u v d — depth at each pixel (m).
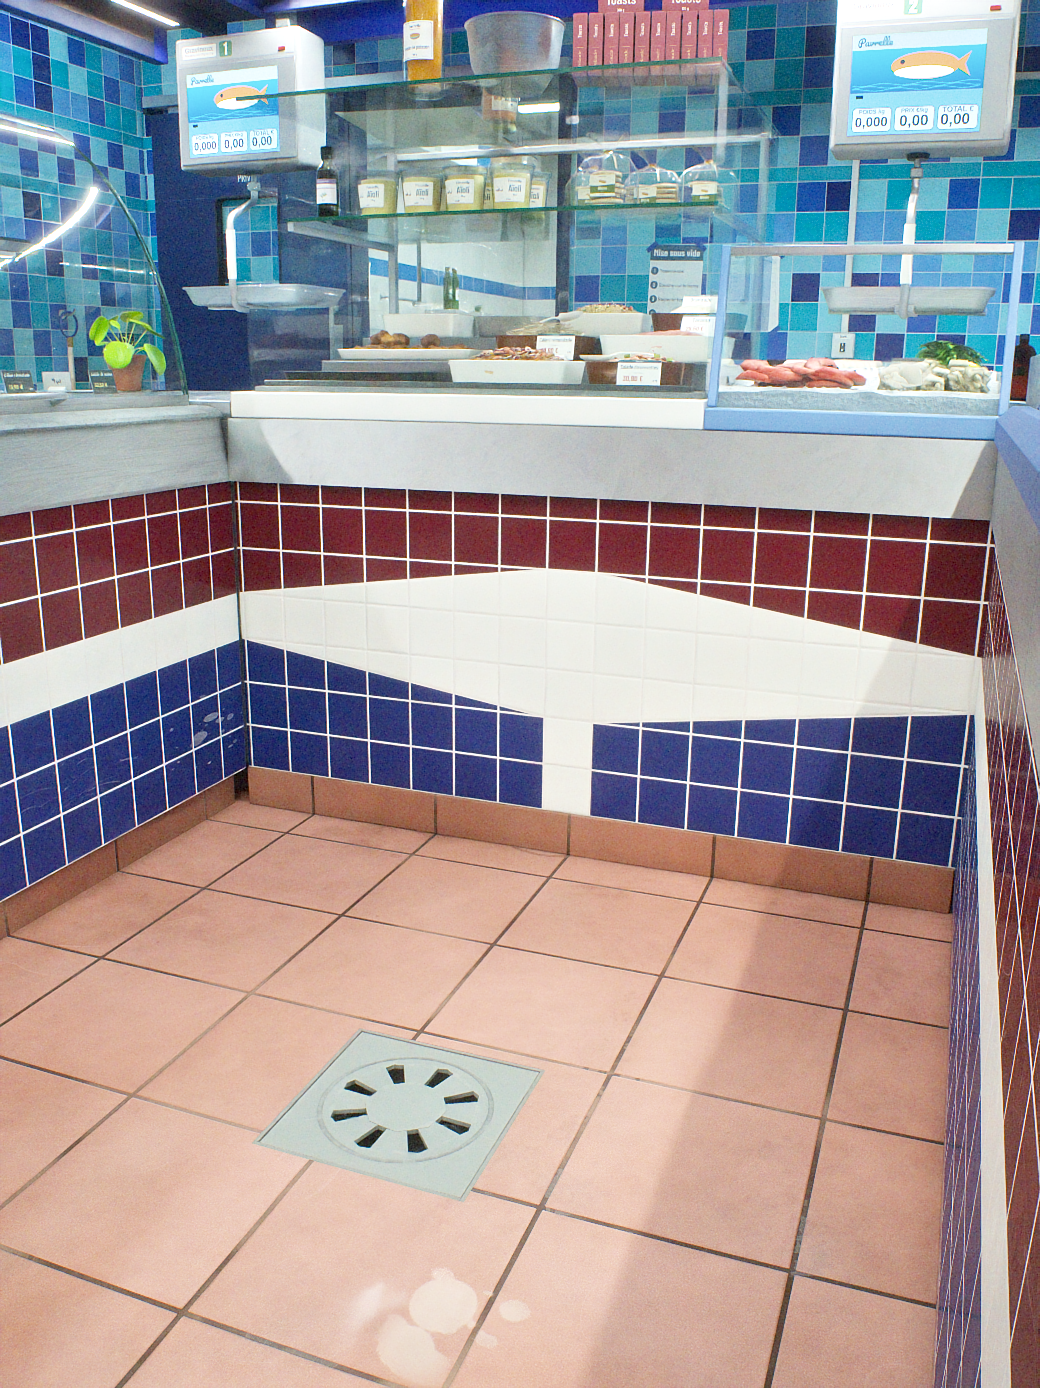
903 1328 1.196
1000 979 0.913
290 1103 1.571
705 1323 1.205
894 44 2.359
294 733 2.570
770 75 4.174
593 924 2.097
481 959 1.968
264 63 2.813
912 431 1.962
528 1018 1.789
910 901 2.163
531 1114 1.555
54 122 4.626
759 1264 1.288
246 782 2.727
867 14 2.366
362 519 2.376
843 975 1.923
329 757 2.553
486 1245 1.316
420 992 1.861
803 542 2.075
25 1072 1.625
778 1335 1.189
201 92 2.891
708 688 2.207
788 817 2.215
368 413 2.311
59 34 4.585
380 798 2.523
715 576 2.147
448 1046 1.712
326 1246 1.310
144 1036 1.723
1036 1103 0.605
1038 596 0.825
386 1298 1.235
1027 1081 0.656
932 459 1.949
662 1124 1.536
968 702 2.042
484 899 2.192
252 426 2.399
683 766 2.265
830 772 2.164
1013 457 1.217
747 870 2.264
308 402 2.352
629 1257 1.299
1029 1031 0.678
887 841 2.158
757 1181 1.425
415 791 2.492
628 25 2.073
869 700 2.104
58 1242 1.303
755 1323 1.205
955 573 1.995
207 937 2.029
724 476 2.076
